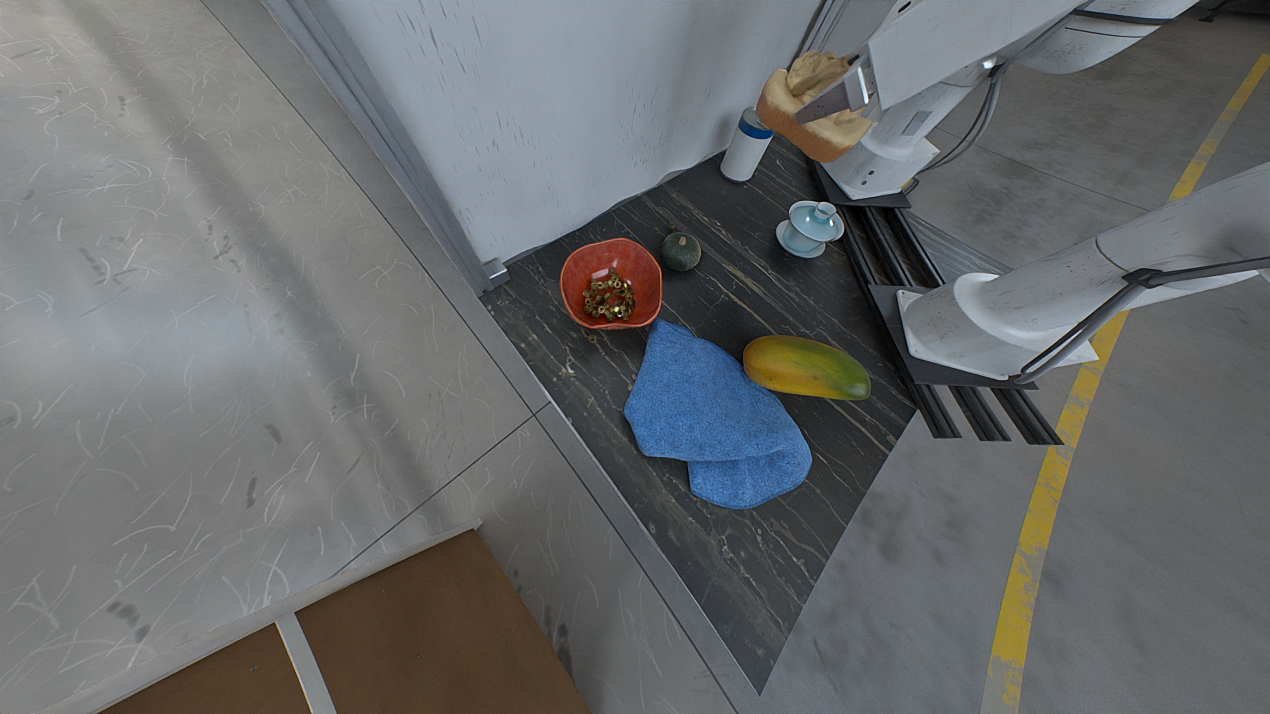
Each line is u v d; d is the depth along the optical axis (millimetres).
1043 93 2663
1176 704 978
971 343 434
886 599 973
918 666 918
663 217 596
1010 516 1130
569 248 534
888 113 580
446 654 486
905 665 915
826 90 283
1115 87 2742
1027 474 1206
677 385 400
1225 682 1017
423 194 315
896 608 967
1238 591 1125
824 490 396
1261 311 1700
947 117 2421
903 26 229
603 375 433
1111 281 346
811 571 355
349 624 403
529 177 415
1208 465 1306
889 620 952
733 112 652
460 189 369
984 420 446
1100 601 1055
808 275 566
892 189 654
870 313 540
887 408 459
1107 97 2664
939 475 1163
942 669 924
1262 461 1338
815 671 881
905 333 492
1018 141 2322
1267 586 1143
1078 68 440
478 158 359
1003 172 2136
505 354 1185
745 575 346
